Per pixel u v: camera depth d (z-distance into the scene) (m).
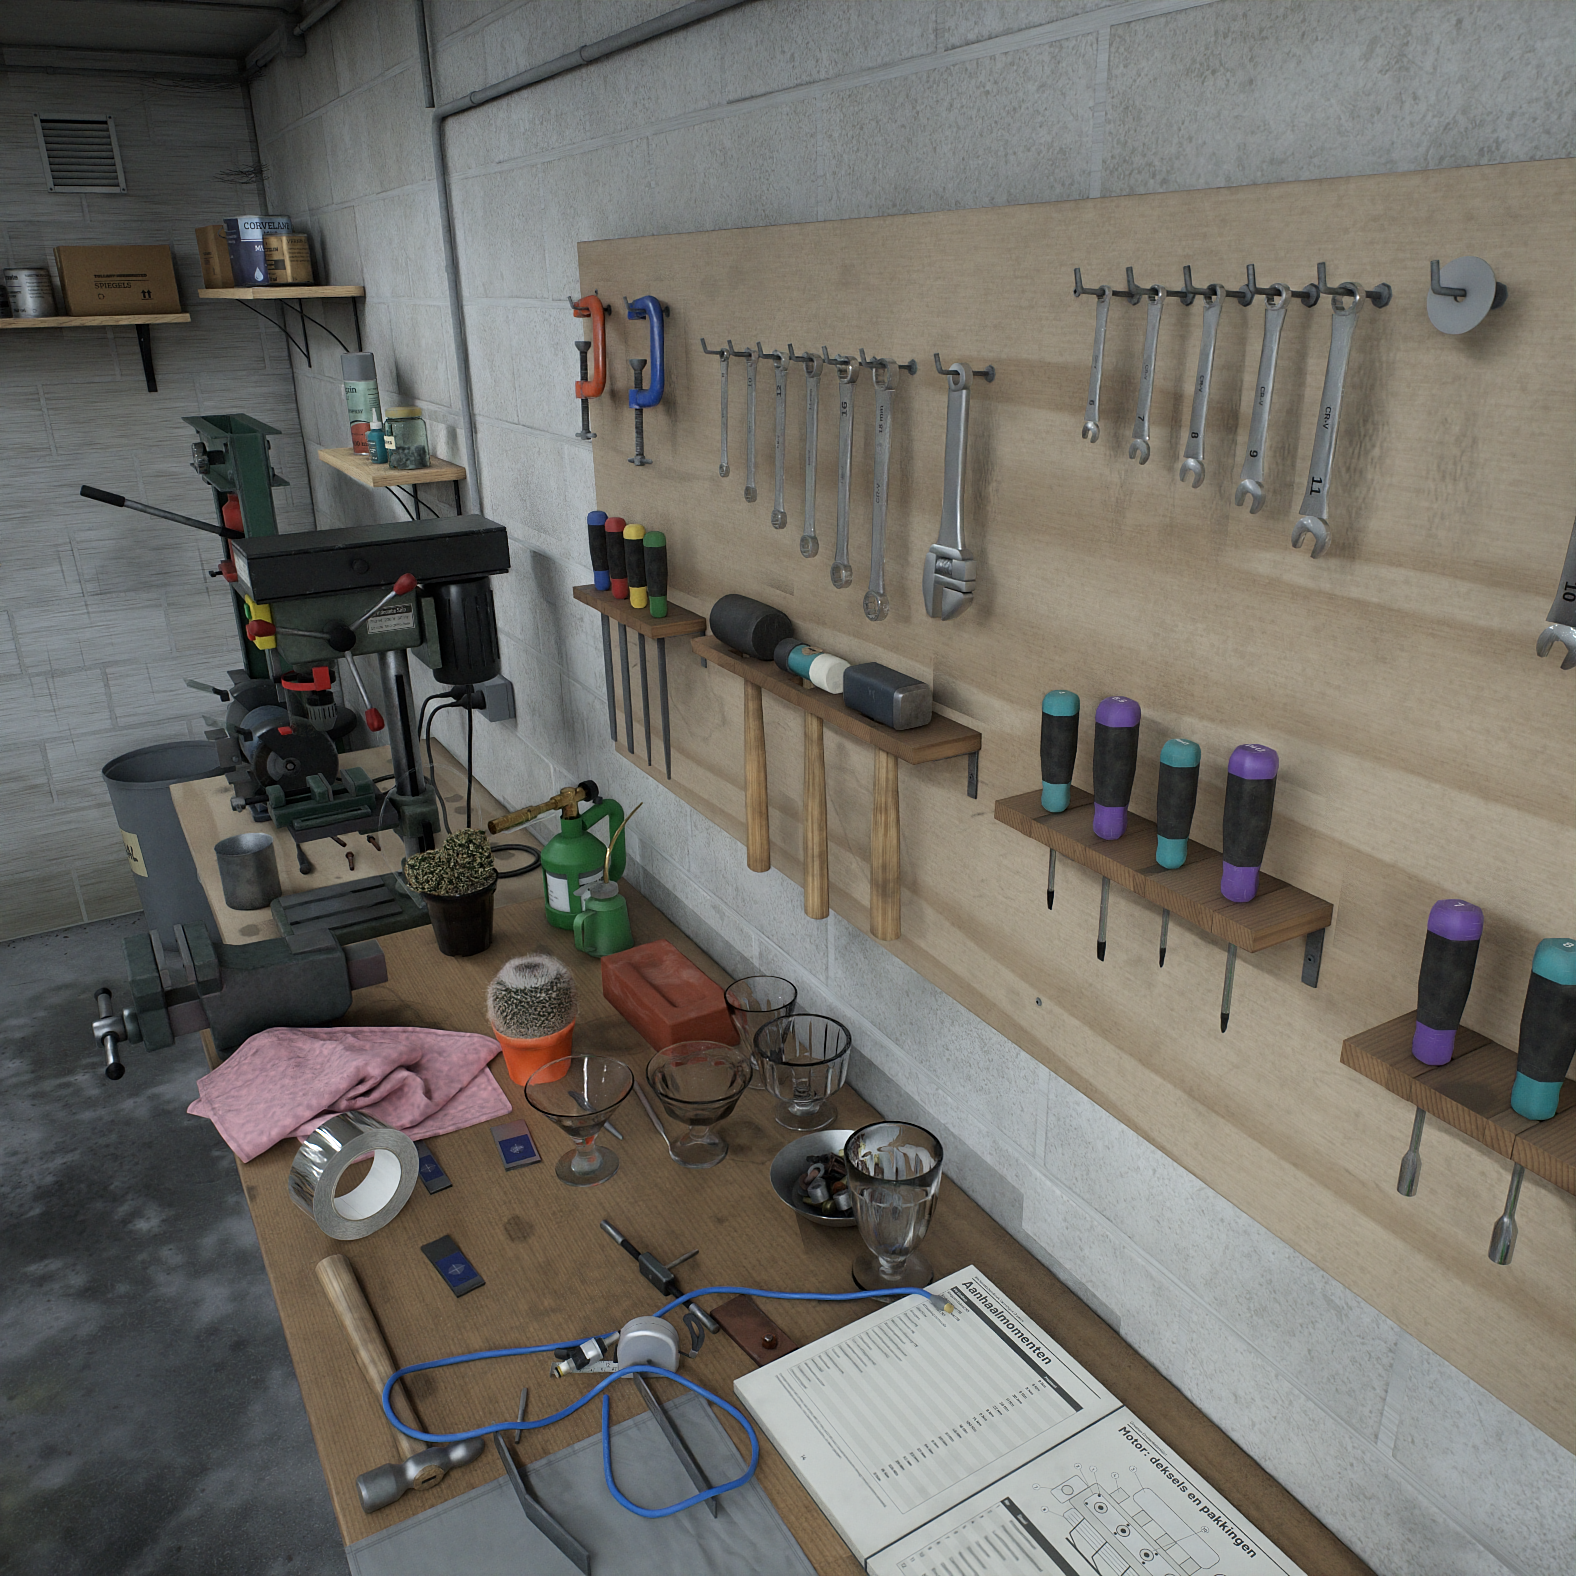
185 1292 2.583
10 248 3.475
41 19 3.052
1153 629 0.963
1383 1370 0.968
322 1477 2.176
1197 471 0.851
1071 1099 1.237
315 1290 1.315
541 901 2.125
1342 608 0.817
